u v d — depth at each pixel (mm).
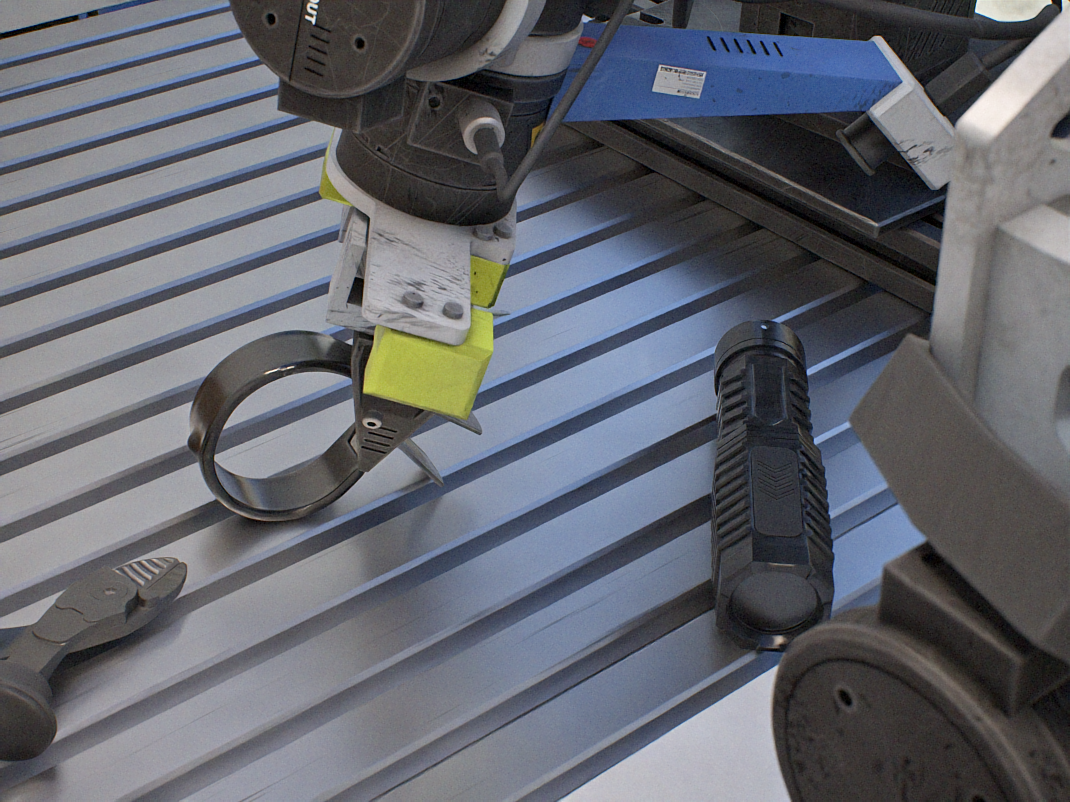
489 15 478
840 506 629
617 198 806
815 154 766
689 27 848
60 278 733
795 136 780
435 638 566
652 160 825
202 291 726
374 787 522
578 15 528
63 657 536
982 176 271
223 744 523
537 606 592
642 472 655
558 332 713
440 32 459
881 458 280
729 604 559
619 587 588
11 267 734
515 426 659
